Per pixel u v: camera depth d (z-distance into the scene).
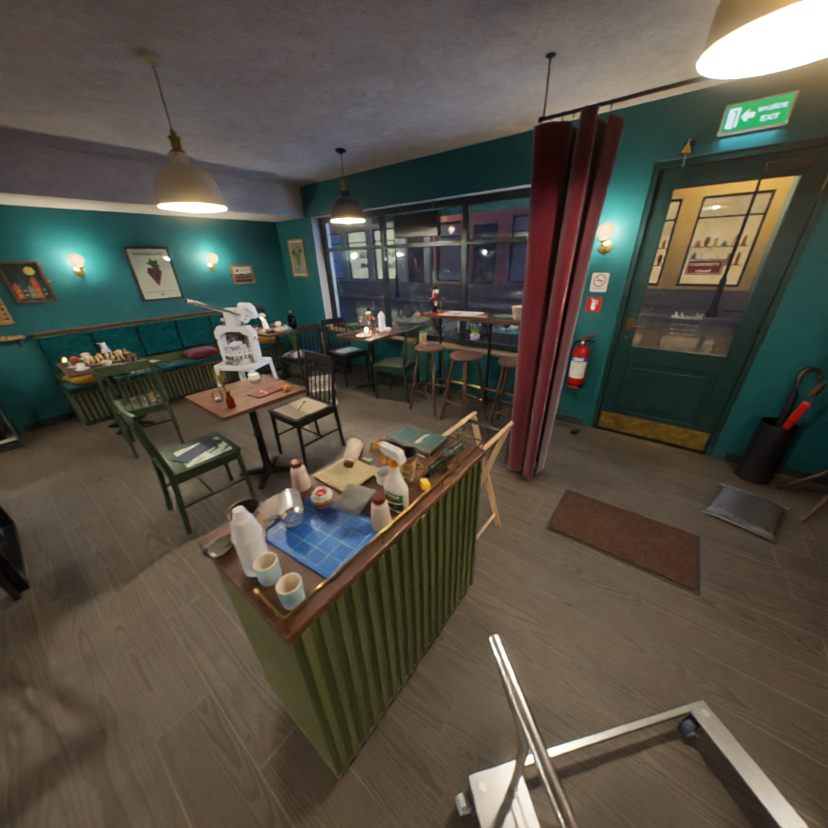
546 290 2.063
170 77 1.799
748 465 2.468
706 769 1.119
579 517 2.187
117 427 3.618
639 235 2.554
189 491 2.564
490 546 2.002
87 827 1.039
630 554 1.909
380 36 1.517
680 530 2.062
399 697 1.326
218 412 2.113
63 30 1.420
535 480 2.574
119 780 1.133
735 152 2.115
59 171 2.864
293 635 0.698
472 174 3.123
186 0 1.278
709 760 1.139
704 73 0.862
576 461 2.794
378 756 1.170
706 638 1.496
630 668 1.396
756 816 1.024
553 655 1.449
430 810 1.053
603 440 3.095
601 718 1.249
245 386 2.544
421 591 1.207
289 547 0.901
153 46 1.541
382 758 1.165
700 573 1.797
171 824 1.040
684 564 1.839
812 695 1.296
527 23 1.460
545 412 2.504
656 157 2.336
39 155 2.759
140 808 1.073
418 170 3.429
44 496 2.556
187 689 1.370
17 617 1.673
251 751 1.191
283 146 2.928
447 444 1.380
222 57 1.638
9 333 3.341
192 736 1.233
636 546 1.959
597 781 1.101
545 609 1.638
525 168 2.844
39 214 3.299
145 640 1.553
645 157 2.370
